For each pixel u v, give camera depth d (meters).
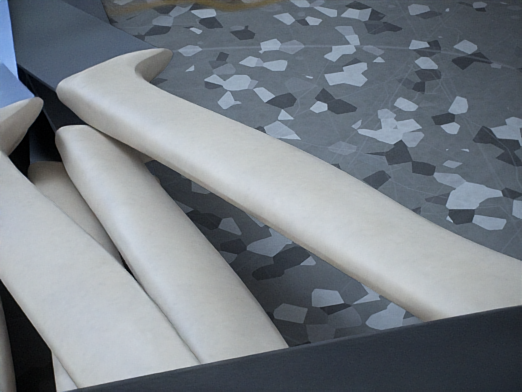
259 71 0.257
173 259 0.173
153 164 0.230
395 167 0.229
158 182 0.214
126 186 0.189
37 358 0.189
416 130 0.239
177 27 0.273
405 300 0.148
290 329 0.193
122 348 0.150
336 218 0.161
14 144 0.209
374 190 0.167
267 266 0.206
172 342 0.150
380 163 0.230
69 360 0.154
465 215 0.217
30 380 0.185
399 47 0.265
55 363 0.166
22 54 0.228
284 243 0.211
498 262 0.148
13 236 0.175
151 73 0.216
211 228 0.214
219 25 0.274
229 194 0.174
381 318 0.195
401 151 0.233
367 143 0.235
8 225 0.177
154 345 0.150
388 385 0.067
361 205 0.162
